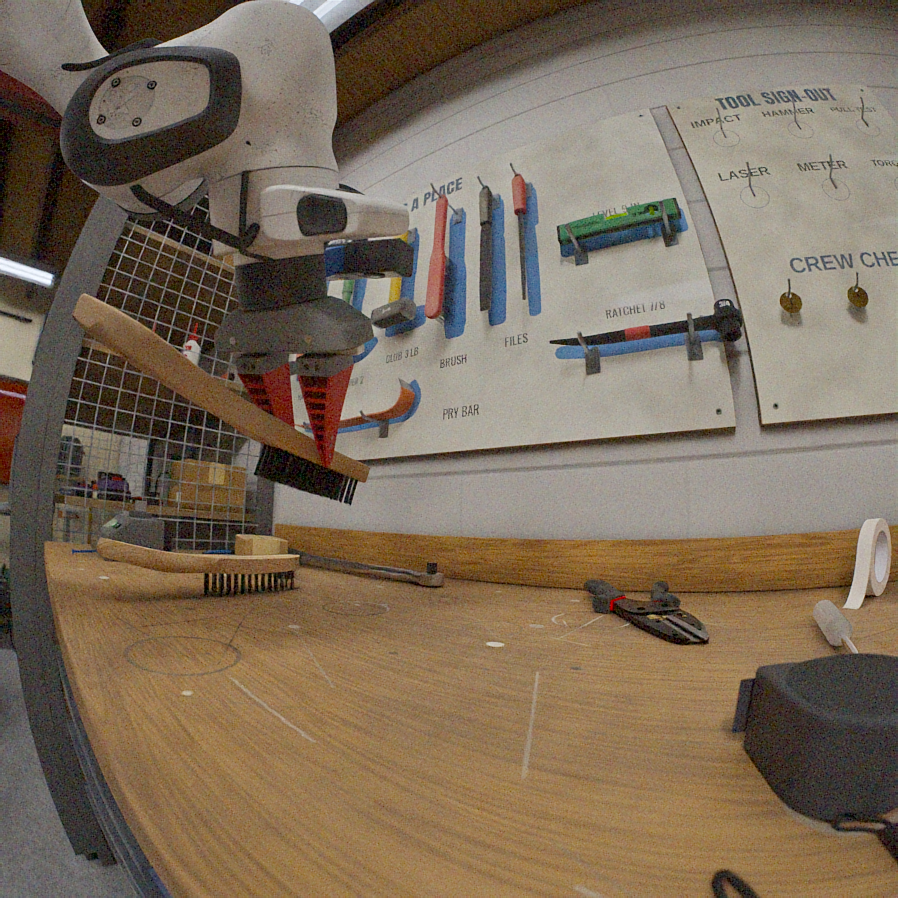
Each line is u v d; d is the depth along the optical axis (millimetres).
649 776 119
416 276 919
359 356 982
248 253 196
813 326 451
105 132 117
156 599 354
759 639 265
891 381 372
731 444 529
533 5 836
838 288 426
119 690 149
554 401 683
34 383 582
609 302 649
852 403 410
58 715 513
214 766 113
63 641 192
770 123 481
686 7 592
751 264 513
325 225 194
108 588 351
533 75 857
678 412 564
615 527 613
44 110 524
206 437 1503
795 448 471
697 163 572
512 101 881
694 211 592
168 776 97
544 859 81
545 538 675
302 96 169
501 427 732
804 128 440
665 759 129
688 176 600
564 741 158
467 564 727
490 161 856
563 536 658
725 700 173
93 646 191
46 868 286
